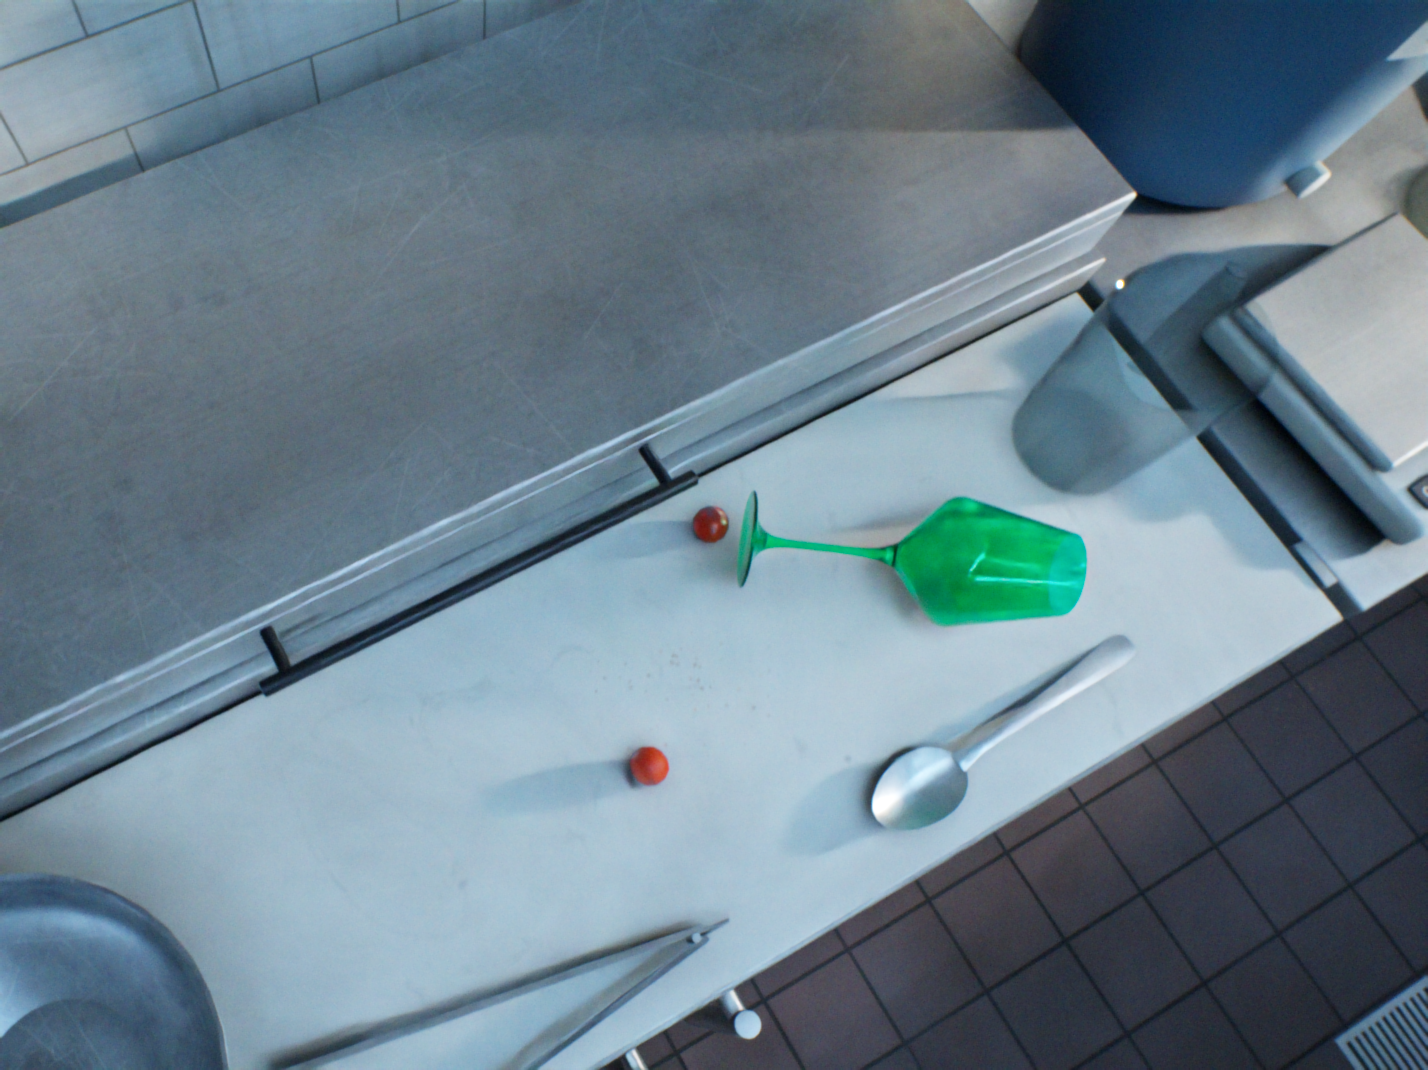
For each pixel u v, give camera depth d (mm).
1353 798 1681
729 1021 842
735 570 791
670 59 817
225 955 695
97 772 738
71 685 646
